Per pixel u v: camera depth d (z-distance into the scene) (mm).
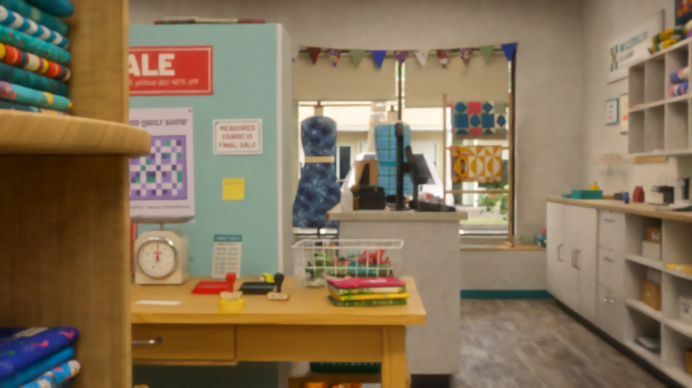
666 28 5366
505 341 5355
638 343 4712
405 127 7391
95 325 555
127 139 510
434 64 7723
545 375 4444
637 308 4552
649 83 4886
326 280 2486
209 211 2811
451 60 7717
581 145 7617
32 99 481
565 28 7592
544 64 7610
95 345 556
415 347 4124
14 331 531
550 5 7592
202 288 2395
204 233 2814
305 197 7345
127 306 557
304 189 7370
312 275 2550
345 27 7676
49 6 506
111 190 552
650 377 4389
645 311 4416
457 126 7379
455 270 4104
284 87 2863
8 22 454
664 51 4566
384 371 2068
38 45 488
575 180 7628
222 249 2690
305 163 7426
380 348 2079
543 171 7638
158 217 2507
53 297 556
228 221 2809
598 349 5100
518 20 7608
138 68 2804
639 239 4785
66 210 554
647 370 4546
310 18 7687
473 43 7631
